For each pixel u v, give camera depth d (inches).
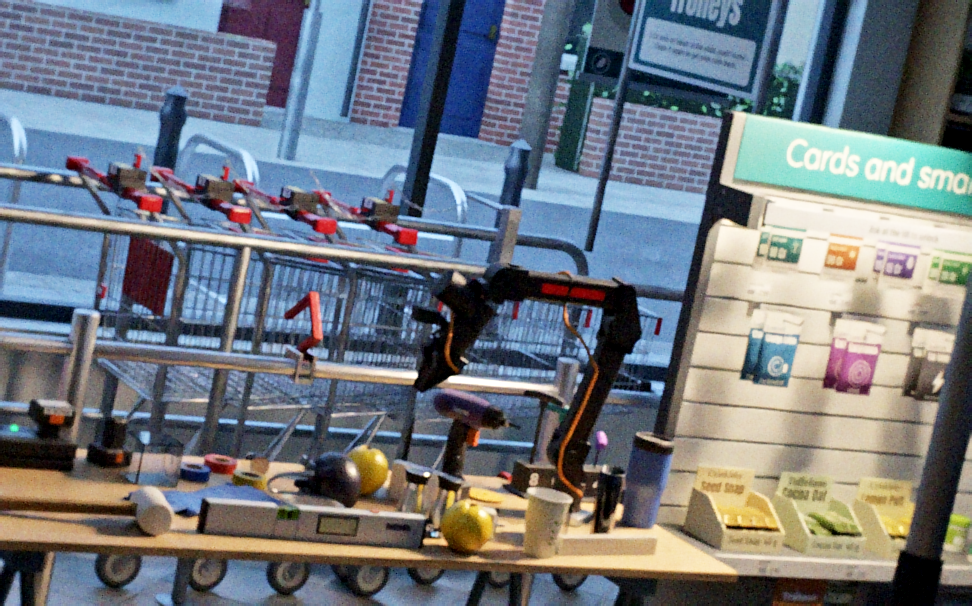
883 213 192.75
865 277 192.82
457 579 259.95
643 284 248.82
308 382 172.12
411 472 157.74
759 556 183.75
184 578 229.29
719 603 193.18
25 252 415.23
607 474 163.62
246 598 236.61
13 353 261.90
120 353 164.35
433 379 165.64
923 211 194.25
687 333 184.25
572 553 160.79
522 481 175.14
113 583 230.43
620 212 702.74
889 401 197.25
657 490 172.22
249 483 160.70
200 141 366.99
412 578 253.82
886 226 185.37
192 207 518.85
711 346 186.61
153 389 230.03
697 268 183.78
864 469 197.63
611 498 163.44
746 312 187.56
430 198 634.69
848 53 311.59
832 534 189.78
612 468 166.43
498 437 296.67
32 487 149.87
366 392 244.46
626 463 307.59
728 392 188.54
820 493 193.88
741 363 188.51
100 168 553.66
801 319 184.99
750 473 189.70
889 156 190.19
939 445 92.64
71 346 162.46
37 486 150.36
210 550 144.38
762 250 184.45
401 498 158.38
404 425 242.70
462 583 258.75
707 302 185.40
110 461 158.36
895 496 198.08
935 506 92.84
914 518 93.42
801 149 185.60
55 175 241.87
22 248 418.79
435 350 165.69
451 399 169.31
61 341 162.19
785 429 192.36
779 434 192.17
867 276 192.90
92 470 157.19
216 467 163.31
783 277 188.59
